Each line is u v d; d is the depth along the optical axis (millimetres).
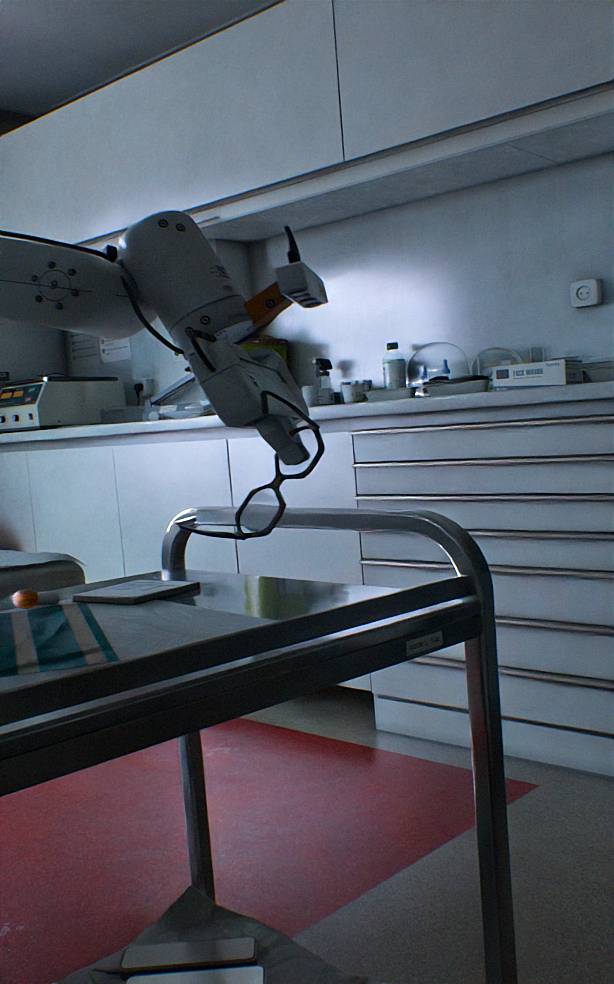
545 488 2193
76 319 797
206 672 687
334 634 788
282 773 2346
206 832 1274
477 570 899
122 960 1153
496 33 2138
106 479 3291
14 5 3131
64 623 903
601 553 2121
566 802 2063
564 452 2151
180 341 827
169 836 2014
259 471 2797
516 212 2796
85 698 613
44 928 1660
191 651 674
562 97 2088
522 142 2452
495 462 2249
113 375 4142
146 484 3150
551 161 2651
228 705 679
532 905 1635
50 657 759
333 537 2637
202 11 3260
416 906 1656
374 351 3198
